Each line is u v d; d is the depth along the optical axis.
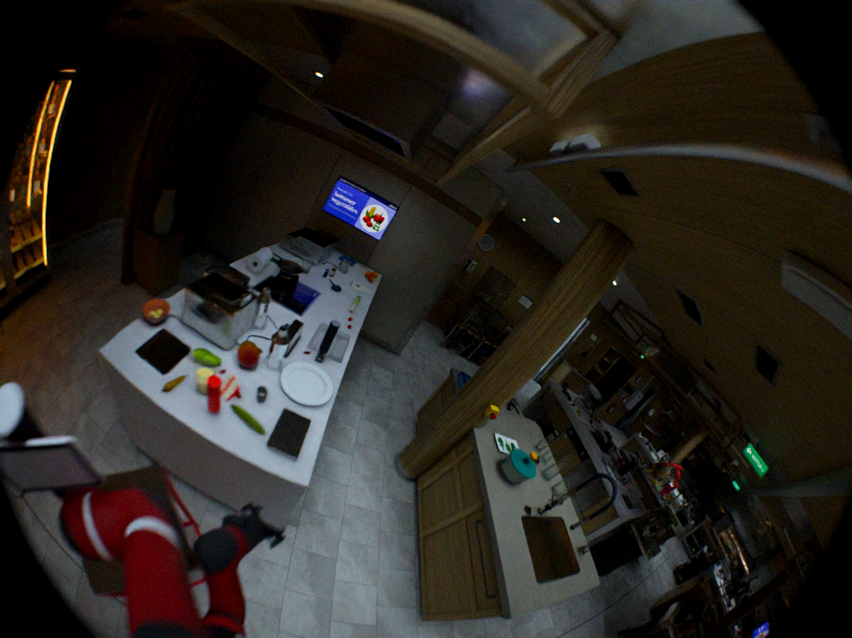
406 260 2.985
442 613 0.935
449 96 0.927
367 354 3.234
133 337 0.628
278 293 1.568
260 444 0.789
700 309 0.910
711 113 0.157
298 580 0.933
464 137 1.704
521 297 5.063
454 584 1.042
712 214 0.396
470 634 1.006
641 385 6.782
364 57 0.770
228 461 0.720
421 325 4.923
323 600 0.899
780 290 0.251
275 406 0.962
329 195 2.370
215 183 2.188
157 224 1.366
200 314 0.874
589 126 0.556
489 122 0.968
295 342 1.334
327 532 1.319
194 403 0.703
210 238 2.575
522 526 1.160
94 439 0.549
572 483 2.565
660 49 0.127
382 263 2.986
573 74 0.243
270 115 1.927
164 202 1.315
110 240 1.384
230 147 2.011
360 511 1.591
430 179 2.362
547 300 1.397
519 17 0.264
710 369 1.321
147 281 1.535
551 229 2.810
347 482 1.737
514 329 1.570
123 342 0.573
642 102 0.300
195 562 0.312
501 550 0.965
